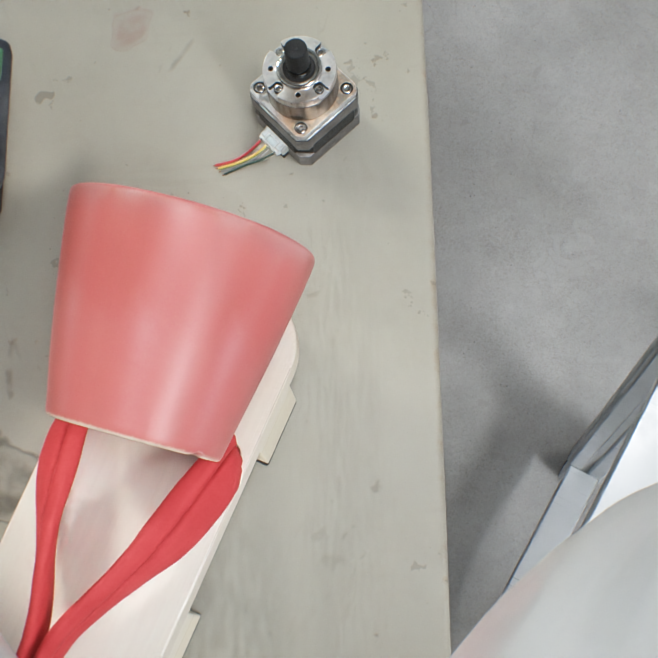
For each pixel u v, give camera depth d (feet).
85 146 2.246
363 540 2.051
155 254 1.646
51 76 2.285
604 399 5.124
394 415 2.097
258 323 1.718
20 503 1.911
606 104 5.434
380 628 2.015
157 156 2.233
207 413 1.700
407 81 2.241
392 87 2.240
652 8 5.535
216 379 1.694
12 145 2.256
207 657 2.018
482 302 5.251
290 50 1.972
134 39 2.293
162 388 1.661
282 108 2.071
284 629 2.023
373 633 2.013
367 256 2.166
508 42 5.531
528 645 0.354
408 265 2.158
